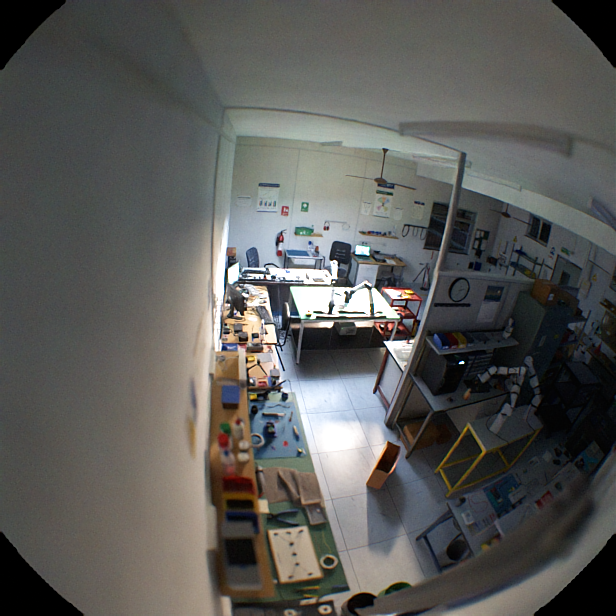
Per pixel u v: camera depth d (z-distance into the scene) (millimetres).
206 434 1486
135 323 484
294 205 6130
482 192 4247
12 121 85
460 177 2189
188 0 275
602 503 254
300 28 458
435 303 2715
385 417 3552
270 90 1177
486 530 1412
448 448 3092
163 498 504
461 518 1566
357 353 4753
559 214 2723
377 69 691
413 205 6607
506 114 694
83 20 93
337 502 2442
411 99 960
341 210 6368
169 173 651
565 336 3049
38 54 65
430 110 1054
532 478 1771
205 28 429
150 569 284
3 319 125
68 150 192
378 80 807
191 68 602
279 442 2211
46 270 193
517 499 1570
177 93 508
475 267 7748
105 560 170
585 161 660
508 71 382
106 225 332
